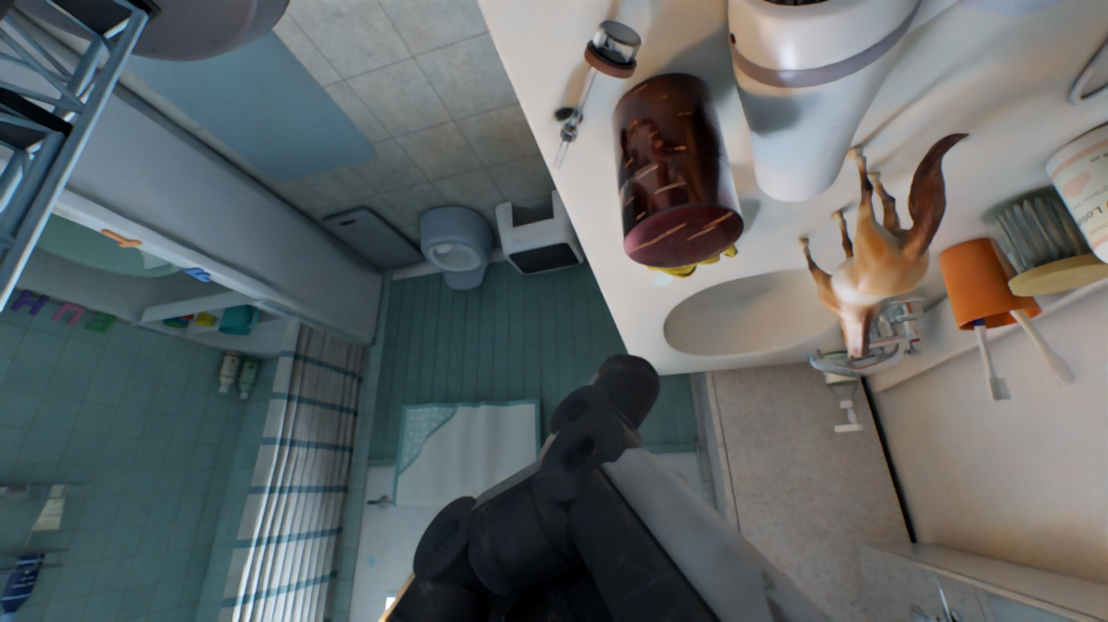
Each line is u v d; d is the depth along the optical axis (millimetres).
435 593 94
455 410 1760
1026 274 432
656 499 71
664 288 642
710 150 283
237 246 1477
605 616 101
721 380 1150
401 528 1730
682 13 268
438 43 1135
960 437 737
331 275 1885
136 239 1188
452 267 1964
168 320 1745
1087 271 409
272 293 1572
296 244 1723
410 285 2165
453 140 1450
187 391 1943
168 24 781
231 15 769
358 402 1963
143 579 1698
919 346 781
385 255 2076
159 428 1818
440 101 1304
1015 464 623
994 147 384
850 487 985
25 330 1476
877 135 367
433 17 1072
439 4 1044
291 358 1602
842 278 402
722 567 56
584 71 304
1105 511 498
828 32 193
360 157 1505
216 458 2025
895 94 328
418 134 1422
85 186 1097
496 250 2089
